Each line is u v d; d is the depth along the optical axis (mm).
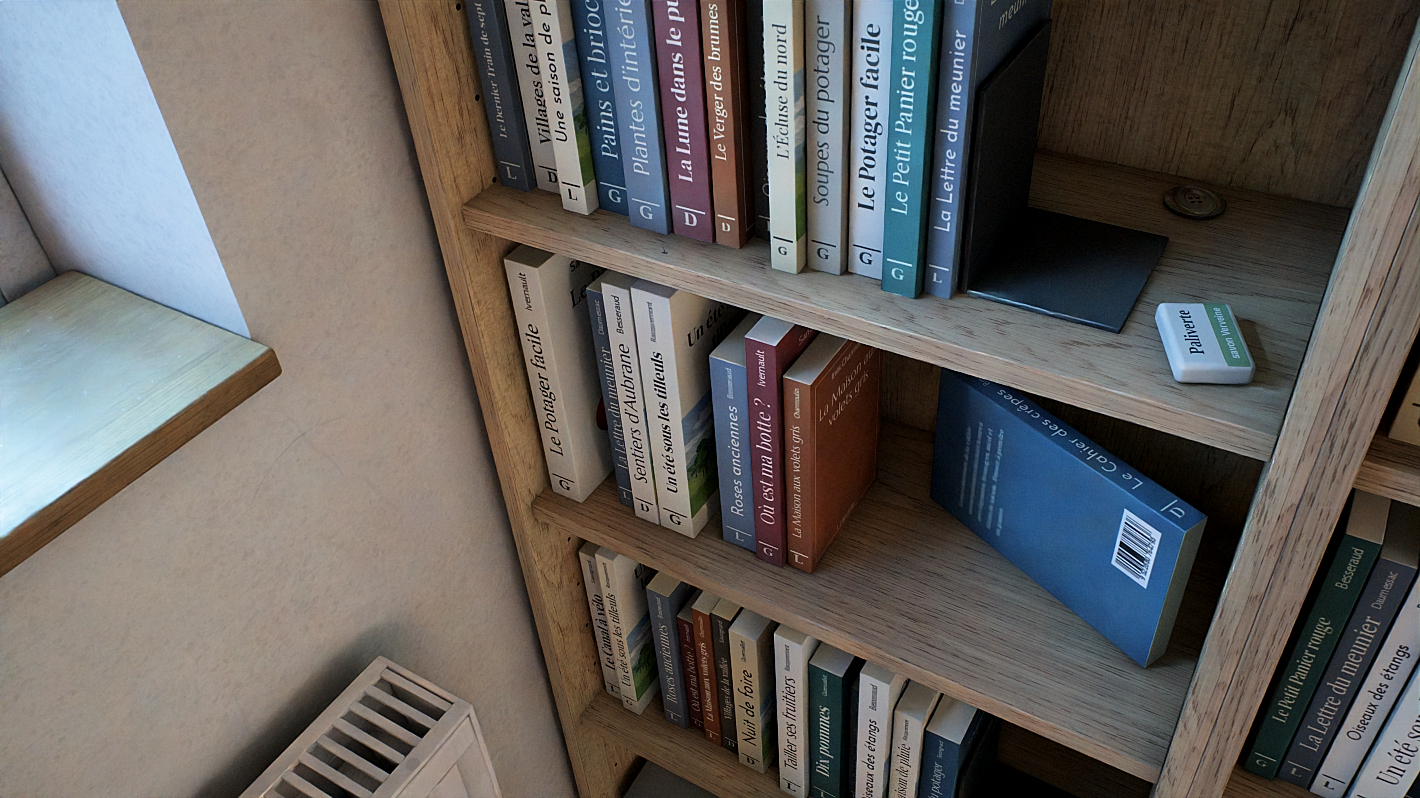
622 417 888
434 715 860
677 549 927
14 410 667
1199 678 660
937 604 865
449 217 786
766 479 847
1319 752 702
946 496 931
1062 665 814
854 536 926
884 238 652
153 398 668
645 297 792
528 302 850
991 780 1090
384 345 821
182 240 688
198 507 717
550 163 781
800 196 665
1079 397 604
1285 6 668
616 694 1193
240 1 638
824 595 879
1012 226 715
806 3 594
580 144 737
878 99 612
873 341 659
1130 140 766
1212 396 581
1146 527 744
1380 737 665
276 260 713
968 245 645
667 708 1155
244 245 689
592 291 827
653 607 1052
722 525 921
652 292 787
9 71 680
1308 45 674
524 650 1121
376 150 759
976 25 560
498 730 1122
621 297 804
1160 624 777
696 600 1022
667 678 1118
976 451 870
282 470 770
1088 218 725
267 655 810
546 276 834
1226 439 571
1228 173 743
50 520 602
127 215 707
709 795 1287
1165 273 671
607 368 871
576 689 1159
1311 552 569
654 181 719
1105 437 922
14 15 638
